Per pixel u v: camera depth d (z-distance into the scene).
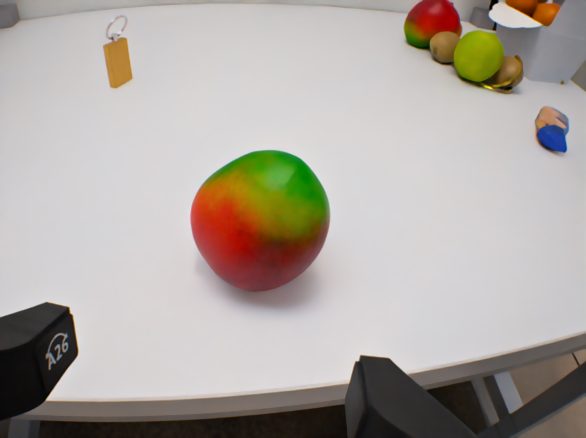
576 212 0.309
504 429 0.701
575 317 0.229
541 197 0.319
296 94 0.409
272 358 0.201
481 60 0.439
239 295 0.228
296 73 0.447
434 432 0.073
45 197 0.273
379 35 0.581
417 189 0.310
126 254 0.242
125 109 0.368
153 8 0.621
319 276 0.242
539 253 0.269
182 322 0.212
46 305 0.100
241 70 0.444
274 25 0.573
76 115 0.357
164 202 0.278
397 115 0.395
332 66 0.471
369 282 0.241
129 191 0.284
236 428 0.859
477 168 0.340
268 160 0.179
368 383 0.089
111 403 0.180
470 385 0.962
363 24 0.616
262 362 0.199
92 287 0.222
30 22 0.583
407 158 0.340
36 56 0.467
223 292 0.228
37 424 0.637
